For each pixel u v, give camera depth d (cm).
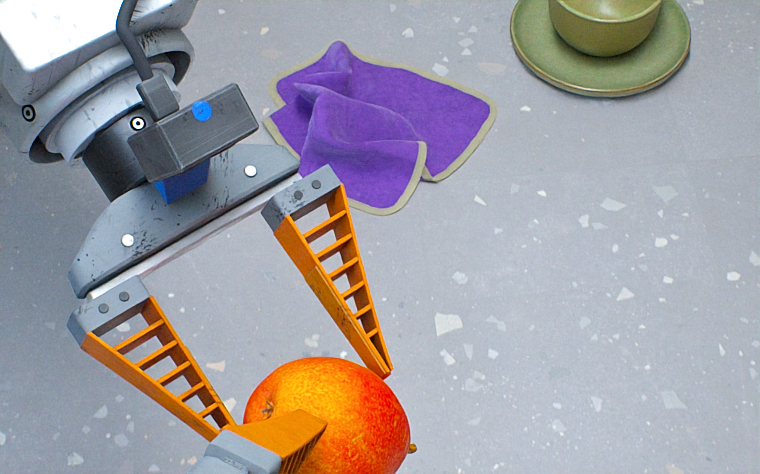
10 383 102.3
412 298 106.1
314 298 106.3
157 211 66.7
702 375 101.3
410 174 112.3
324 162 113.3
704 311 104.7
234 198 68.2
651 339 103.3
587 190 112.0
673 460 97.2
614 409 99.8
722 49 121.2
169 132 60.3
